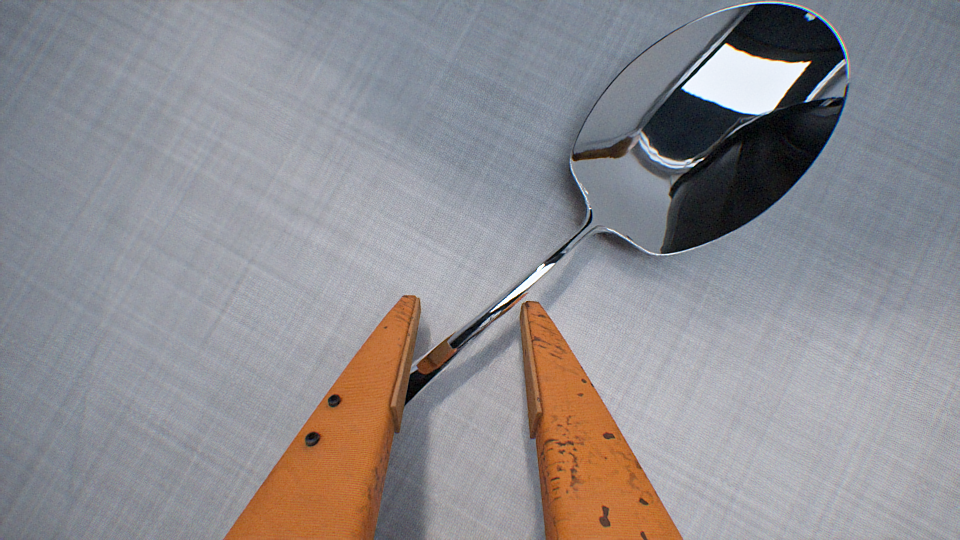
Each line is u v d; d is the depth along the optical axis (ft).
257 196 0.449
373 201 0.441
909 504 0.386
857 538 0.386
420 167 0.442
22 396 0.441
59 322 0.447
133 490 0.425
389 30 0.459
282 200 0.447
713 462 0.399
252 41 0.467
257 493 0.218
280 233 0.443
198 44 0.470
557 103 0.441
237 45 0.467
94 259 0.451
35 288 0.452
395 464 0.414
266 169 0.451
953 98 0.420
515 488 0.406
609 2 0.449
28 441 0.436
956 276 0.404
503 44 0.451
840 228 0.414
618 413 0.408
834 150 0.421
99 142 0.465
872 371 0.399
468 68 0.450
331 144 0.450
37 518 0.427
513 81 0.446
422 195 0.439
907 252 0.408
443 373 0.420
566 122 0.439
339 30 0.463
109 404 0.435
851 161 0.419
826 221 0.415
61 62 0.477
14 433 0.437
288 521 0.205
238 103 0.460
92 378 0.439
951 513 0.384
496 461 0.409
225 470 0.422
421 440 0.415
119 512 0.424
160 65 0.470
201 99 0.463
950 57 0.424
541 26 0.451
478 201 0.435
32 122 0.471
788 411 0.400
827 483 0.392
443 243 0.433
